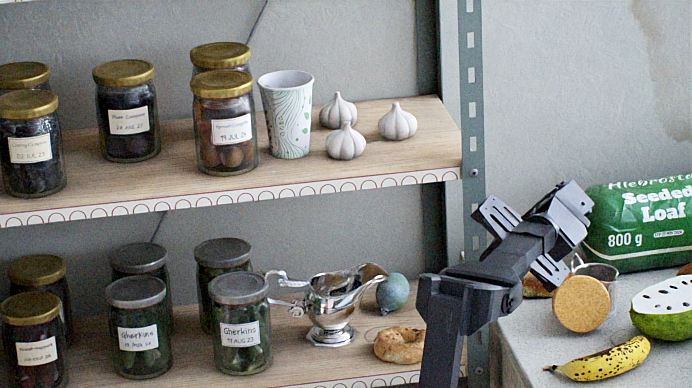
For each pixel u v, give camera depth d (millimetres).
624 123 2869
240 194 2476
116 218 2793
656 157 2900
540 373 2486
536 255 2252
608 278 2652
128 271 2695
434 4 2739
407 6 2740
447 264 2871
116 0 2666
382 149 2581
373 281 2678
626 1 2793
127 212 2459
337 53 2750
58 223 2781
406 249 2890
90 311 2844
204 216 2815
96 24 2675
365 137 2629
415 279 2899
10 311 2567
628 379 2458
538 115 2840
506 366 2613
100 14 2670
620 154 2888
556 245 2304
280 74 2582
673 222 2731
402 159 2542
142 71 2552
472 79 2801
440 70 2753
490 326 2697
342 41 2745
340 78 2766
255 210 2824
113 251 2740
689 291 2561
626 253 2734
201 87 2472
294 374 2623
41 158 2452
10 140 2442
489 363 2629
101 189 2492
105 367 2672
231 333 2596
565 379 2467
